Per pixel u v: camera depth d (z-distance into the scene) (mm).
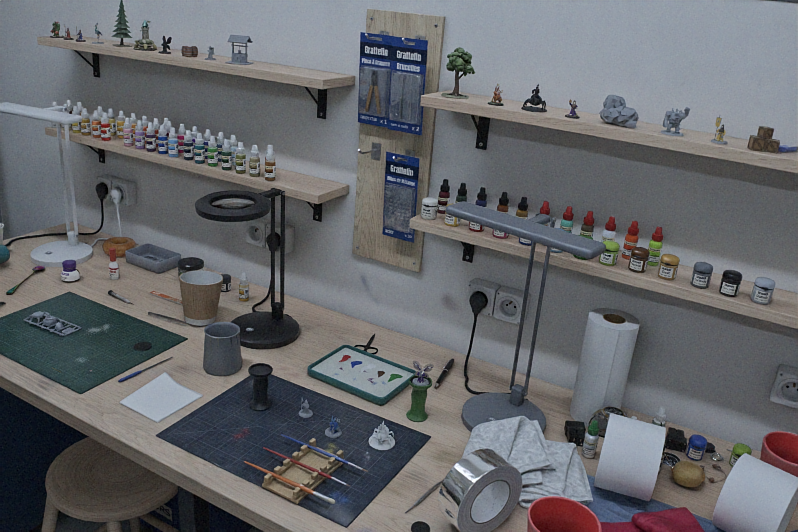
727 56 1247
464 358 1675
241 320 1715
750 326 1358
